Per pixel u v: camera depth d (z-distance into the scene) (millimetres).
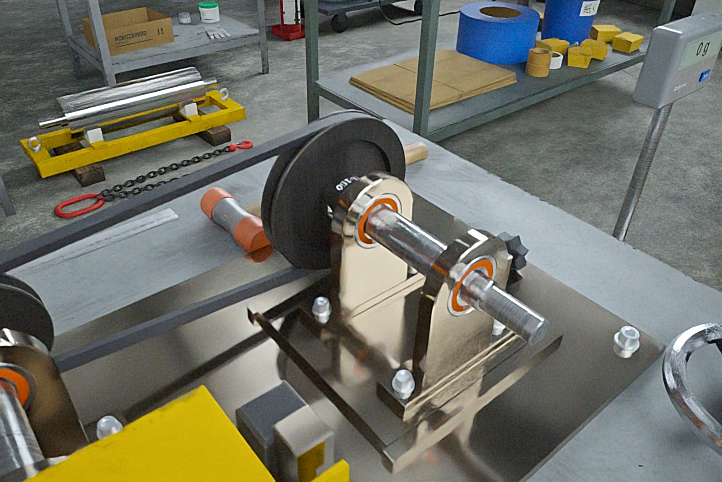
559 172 2448
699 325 516
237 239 633
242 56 3520
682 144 2690
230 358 505
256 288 526
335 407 466
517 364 494
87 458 216
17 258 369
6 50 3535
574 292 585
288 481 228
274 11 4331
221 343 519
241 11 4314
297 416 221
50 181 2302
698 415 434
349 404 456
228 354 509
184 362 500
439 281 410
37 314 392
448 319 440
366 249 514
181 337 524
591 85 3263
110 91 2314
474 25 2802
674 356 481
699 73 1249
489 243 424
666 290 610
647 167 1376
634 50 3072
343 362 491
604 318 555
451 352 471
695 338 499
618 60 2935
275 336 527
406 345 508
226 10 4329
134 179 2327
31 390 361
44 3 4405
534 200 748
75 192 2240
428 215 692
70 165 2247
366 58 3536
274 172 489
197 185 433
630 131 2789
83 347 443
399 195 508
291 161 476
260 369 496
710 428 425
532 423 457
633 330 526
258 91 3084
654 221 2164
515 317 403
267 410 234
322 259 557
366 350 502
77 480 208
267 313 537
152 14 3069
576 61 2826
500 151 2590
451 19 4261
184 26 3235
